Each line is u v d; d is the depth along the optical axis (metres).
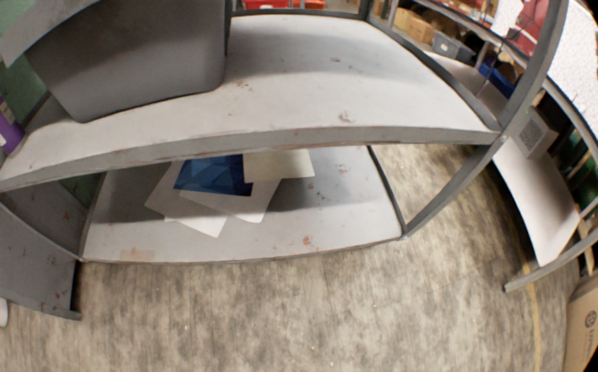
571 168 0.757
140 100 0.235
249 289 0.613
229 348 0.504
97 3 0.110
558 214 0.442
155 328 0.517
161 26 0.162
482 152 0.264
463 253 0.640
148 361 0.447
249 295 0.602
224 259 0.502
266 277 0.636
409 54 0.384
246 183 0.629
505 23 0.793
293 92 0.252
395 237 0.506
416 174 0.870
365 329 0.529
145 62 0.192
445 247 0.664
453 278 0.589
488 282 0.549
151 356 0.459
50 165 0.162
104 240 0.510
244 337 0.526
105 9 0.120
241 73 0.284
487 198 0.786
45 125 0.256
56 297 0.396
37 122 0.271
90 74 0.176
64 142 0.216
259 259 0.488
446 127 0.192
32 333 0.352
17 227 0.300
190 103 0.242
